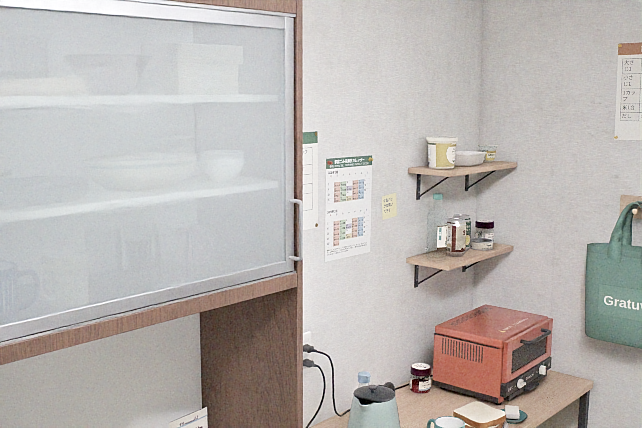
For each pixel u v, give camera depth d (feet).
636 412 8.244
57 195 4.237
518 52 8.687
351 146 7.426
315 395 7.425
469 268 9.319
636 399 8.228
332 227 7.337
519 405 7.828
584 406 8.502
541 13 8.451
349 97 7.326
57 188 4.223
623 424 8.356
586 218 8.377
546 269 8.762
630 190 8.022
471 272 9.364
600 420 8.529
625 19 7.853
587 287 8.085
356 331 7.795
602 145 8.166
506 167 8.622
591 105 8.196
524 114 8.726
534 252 8.838
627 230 8.009
